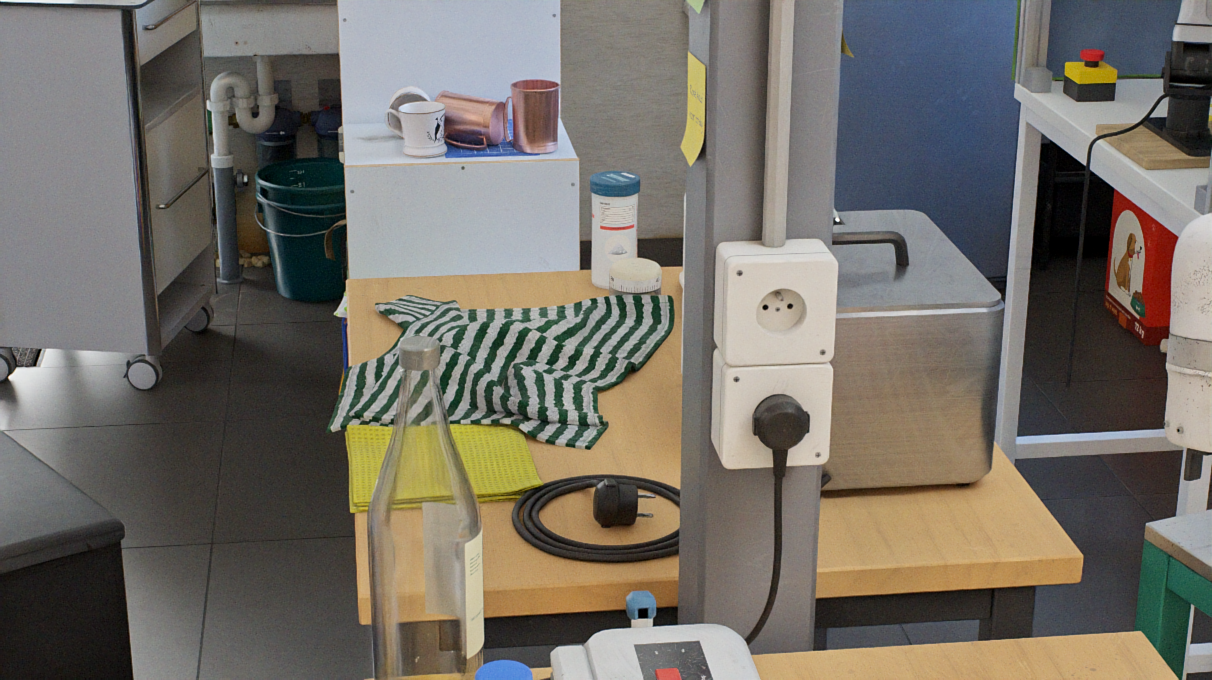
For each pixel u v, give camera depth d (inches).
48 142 173.58
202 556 150.60
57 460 166.64
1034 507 76.24
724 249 61.03
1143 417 176.40
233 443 170.08
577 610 70.71
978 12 193.55
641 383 87.66
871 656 65.70
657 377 88.32
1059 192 212.03
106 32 169.51
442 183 151.70
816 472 64.77
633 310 94.50
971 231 201.35
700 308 63.00
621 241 98.18
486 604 70.16
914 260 79.02
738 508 64.83
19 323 179.91
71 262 177.24
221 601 144.06
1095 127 130.05
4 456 112.68
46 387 181.46
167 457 167.32
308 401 178.74
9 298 179.17
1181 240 54.76
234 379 183.49
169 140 179.55
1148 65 142.97
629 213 97.89
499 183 152.28
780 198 60.52
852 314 73.99
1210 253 53.80
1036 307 202.66
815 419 61.99
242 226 216.38
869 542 73.42
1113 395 181.08
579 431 82.34
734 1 59.04
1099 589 146.49
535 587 70.20
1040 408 178.17
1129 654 65.92
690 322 64.96
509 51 161.86
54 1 169.02
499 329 88.72
